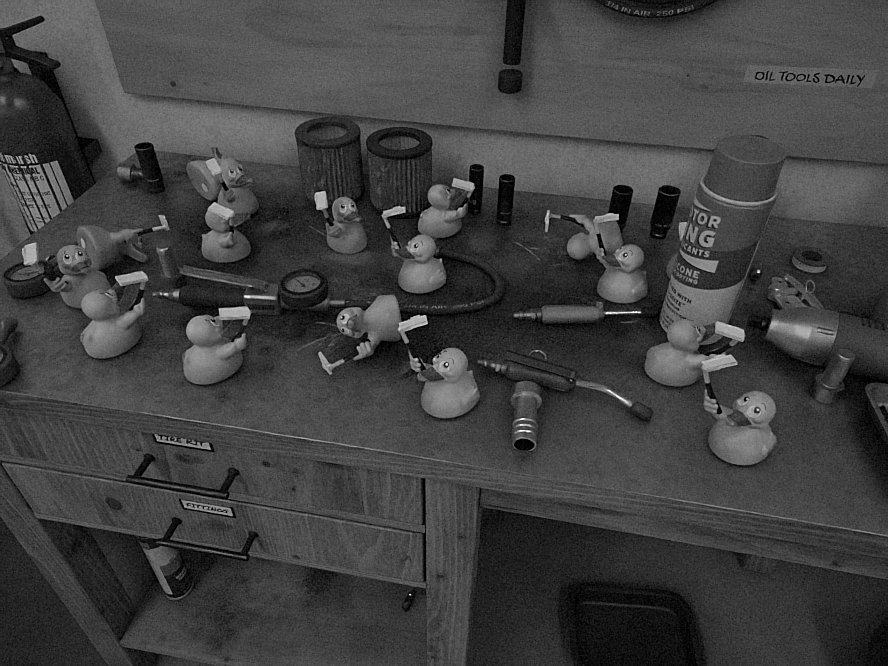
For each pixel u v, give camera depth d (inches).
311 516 33.98
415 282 35.80
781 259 39.35
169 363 31.88
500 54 39.96
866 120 38.60
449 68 41.06
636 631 58.37
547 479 27.30
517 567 62.83
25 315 34.40
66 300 34.65
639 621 59.04
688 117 40.27
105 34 44.80
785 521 26.14
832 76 37.44
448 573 34.94
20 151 45.30
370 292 36.35
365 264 38.35
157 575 50.35
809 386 31.38
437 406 29.02
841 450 28.51
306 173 42.31
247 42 42.47
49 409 30.79
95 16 44.14
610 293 35.65
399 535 33.48
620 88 39.92
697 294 31.59
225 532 36.58
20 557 63.06
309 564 37.30
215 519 35.88
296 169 46.98
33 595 60.29
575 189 45.45
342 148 41.13
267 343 33.06
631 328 34.35
